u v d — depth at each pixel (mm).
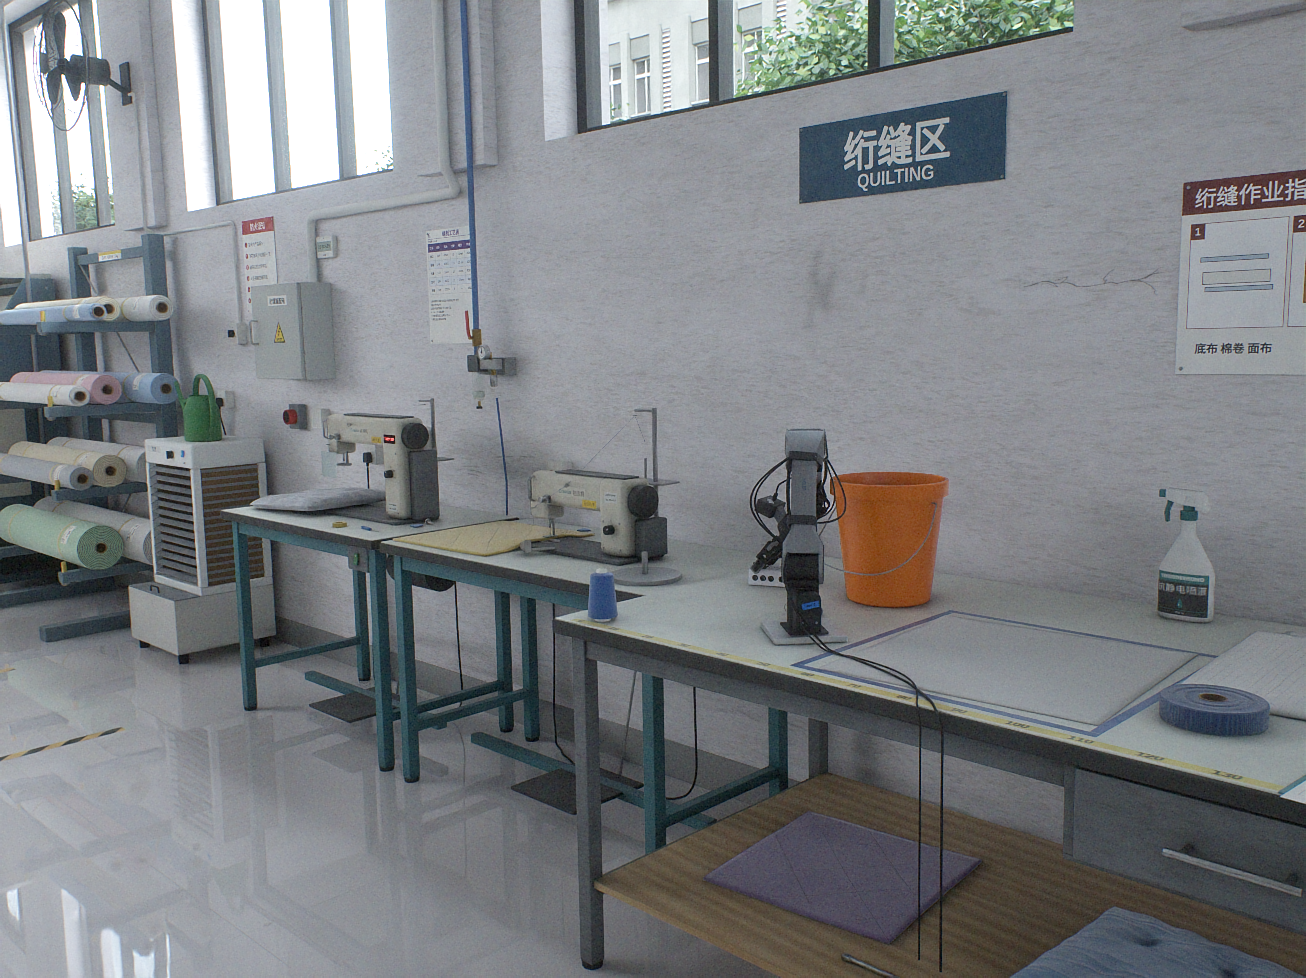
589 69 3889
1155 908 2421
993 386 2799
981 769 2931
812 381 3174
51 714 4500
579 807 2572
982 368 2815
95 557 5659
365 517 4081
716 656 2198
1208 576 2365
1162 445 2535
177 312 5934
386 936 2770
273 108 5335
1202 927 2345
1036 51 2644
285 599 5444
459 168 4085
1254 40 2333
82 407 5632
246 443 5261
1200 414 2474
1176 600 2401
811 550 2314
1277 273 2341
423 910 2891
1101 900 2457
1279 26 2300
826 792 3047
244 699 4492
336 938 2767
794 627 2304
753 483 3360
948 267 2851
